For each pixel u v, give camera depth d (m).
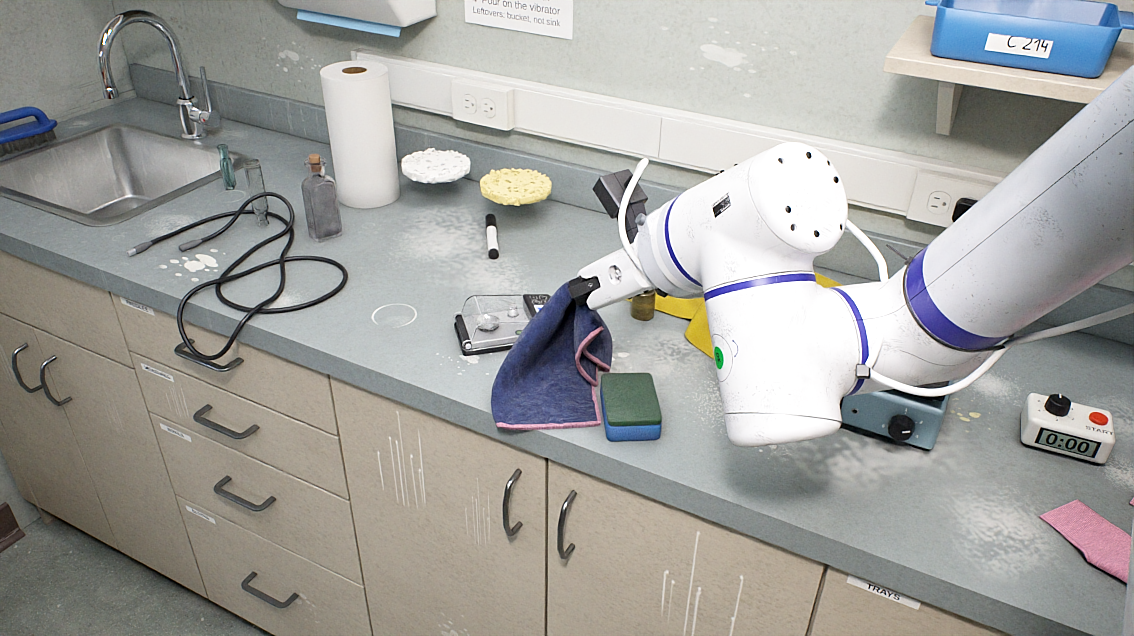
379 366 1.127
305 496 1.384
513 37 1.462
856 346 0.731
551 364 1.106
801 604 0.978
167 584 1.923
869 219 1.322
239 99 1.821
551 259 1.380
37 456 1.832
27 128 1.702
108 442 1.633
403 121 1.665
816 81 1.259
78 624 1.830
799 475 0.972
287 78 1.754
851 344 0.730
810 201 0.711
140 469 1.624
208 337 1.293
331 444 1.275
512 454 1.090
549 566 1.167
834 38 1.219
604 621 1.169
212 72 1.849
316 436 1.284
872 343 0.734
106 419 1.590
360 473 1.276
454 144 1.607
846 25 1.203
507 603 1.259
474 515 1.192
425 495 1.224
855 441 1.024
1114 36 0.892
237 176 1.620
